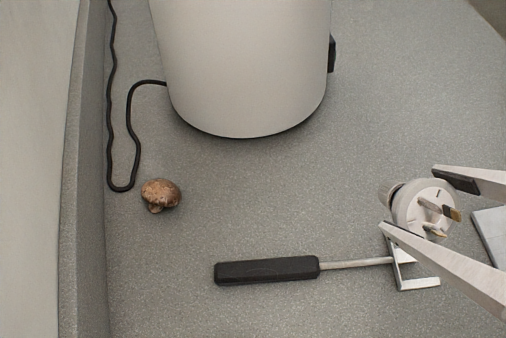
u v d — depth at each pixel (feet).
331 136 2.063
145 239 1.766
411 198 0.817
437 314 1.514
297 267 1.613
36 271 1.166
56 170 1.526
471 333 1.459
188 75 1.821
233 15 1.547
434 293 1.565
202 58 1.715
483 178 0.747
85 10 2.260
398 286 1.579
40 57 1.545
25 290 1.066
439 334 1.468
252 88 1.797
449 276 0.667
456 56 2.404
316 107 2.093
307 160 1.981
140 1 2.903
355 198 1.845
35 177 1.310
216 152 2.033
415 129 2.069
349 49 2.464
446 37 2.518
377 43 2.492
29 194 1.236
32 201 1.248
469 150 1.976
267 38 1.637
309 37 1.741
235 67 1.716
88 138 1.822
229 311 1.567
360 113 2.148
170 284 1.641
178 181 1.940
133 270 1.682
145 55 2.515
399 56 2.413
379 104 2.182
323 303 1.570
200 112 1.954
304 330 1.511
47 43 1.655
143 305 1.591
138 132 2.135
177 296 1.610
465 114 2.119
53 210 1.415
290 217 1.803
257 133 1.987
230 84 1.782
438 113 2.129
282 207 1.834
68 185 1.529
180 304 1.590
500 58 2.388
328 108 2.177
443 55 2.411
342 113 2.152
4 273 0.973
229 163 1.990
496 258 1.603
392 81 2.285
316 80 1.961
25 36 1.408
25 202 1.195
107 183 1.931
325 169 1.946
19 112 1.266
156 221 1.817
